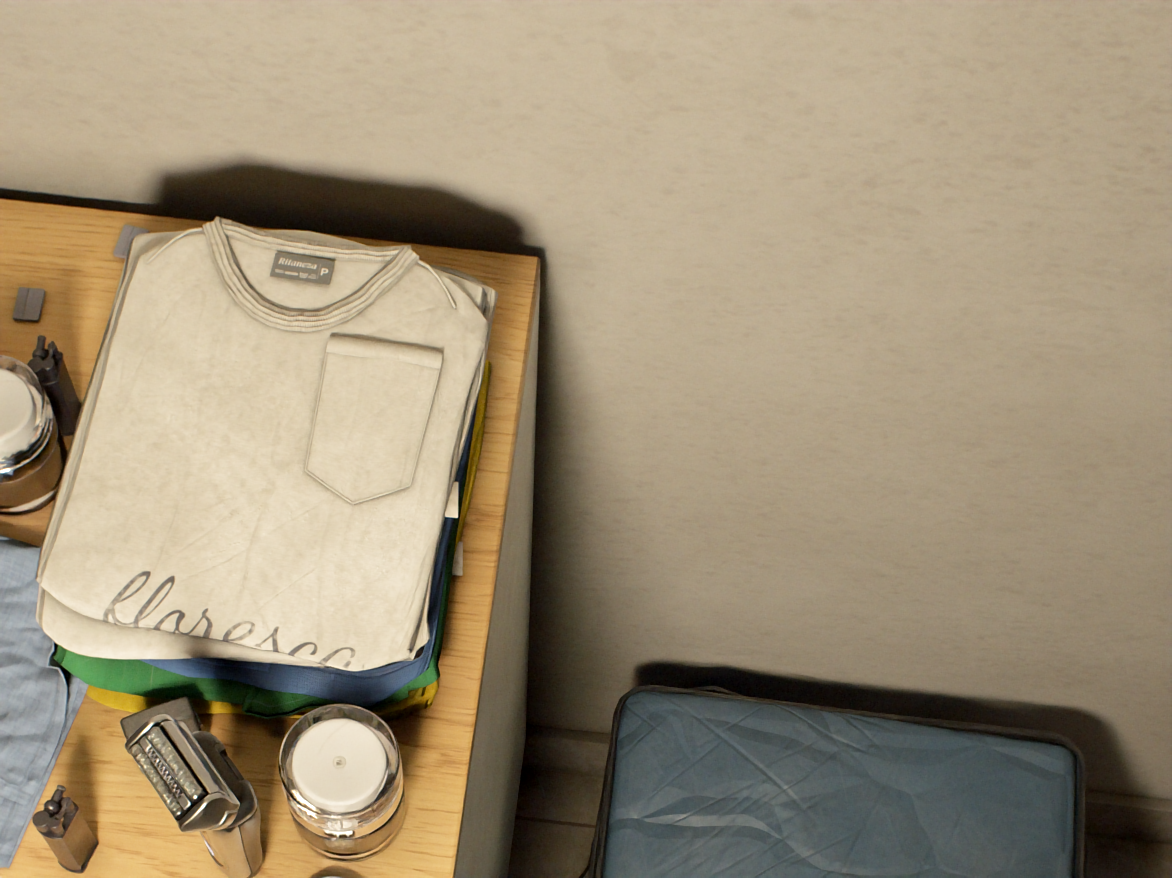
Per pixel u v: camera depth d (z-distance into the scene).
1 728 1.110
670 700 1.692
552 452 1.478
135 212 1.266
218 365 1.098
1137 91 1.055
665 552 1.602
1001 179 1.133
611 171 1.170
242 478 1.073
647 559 1.617
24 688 1.121
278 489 1.070
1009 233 1.177
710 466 1.469
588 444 1.461
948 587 1.597
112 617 1.046
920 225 1.180
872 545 1.549
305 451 1.078
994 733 1.853
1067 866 1.646
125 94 1.160
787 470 1.460
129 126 1.187
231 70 1.129
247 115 1.164
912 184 1.147
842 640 1.711
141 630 1.054
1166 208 1.138
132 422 1.084
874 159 1.131
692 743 1.670
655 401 1.396
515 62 1.094
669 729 1.677
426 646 1.082
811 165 1.142
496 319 1.214
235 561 1.055
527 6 1.053
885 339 1.292
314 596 1.052
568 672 1.846
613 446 1.459
